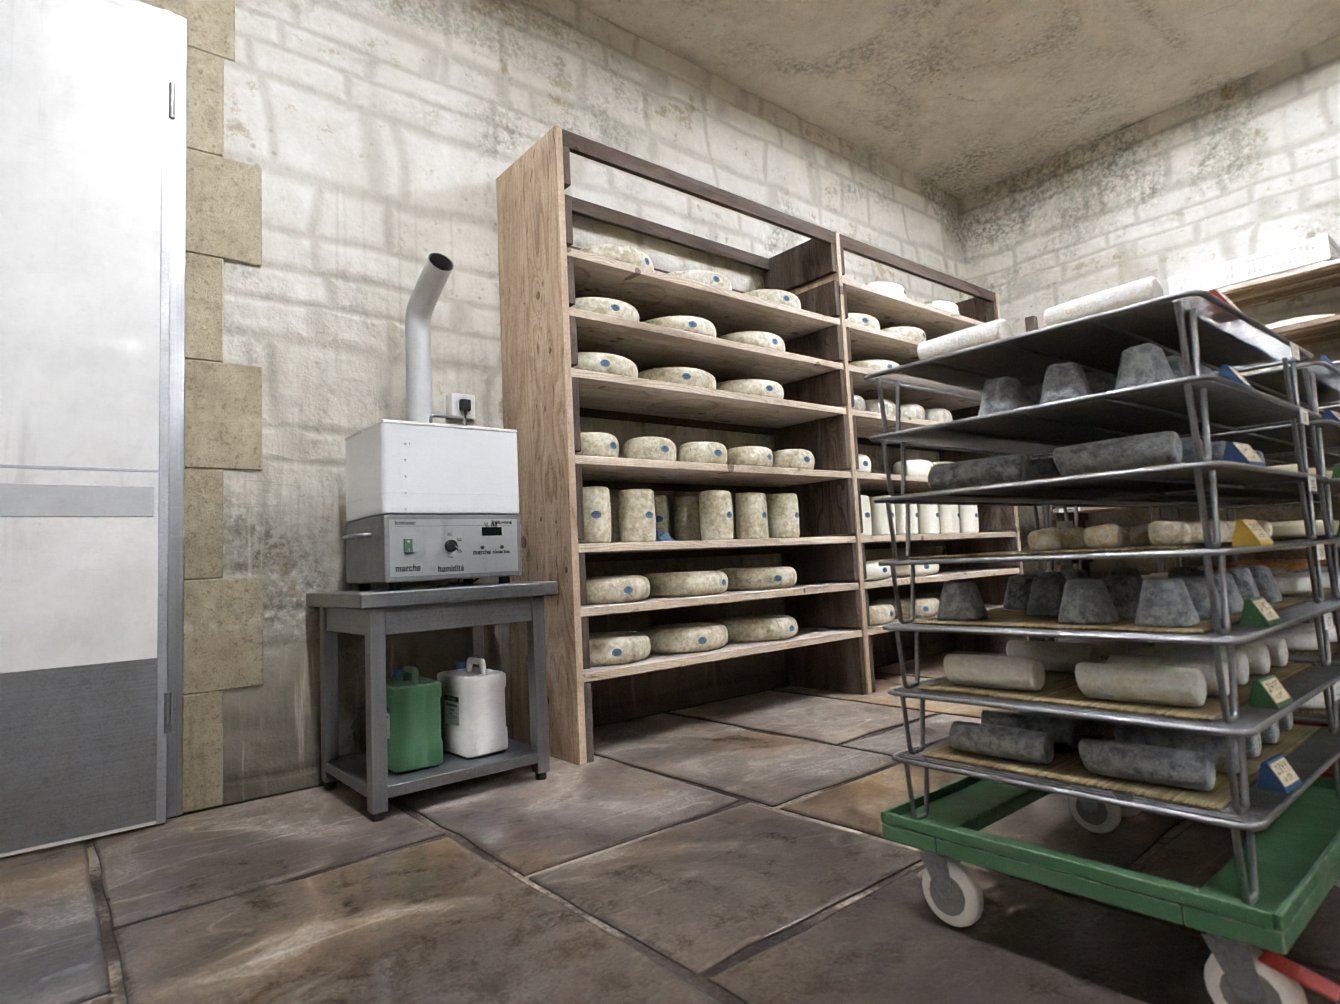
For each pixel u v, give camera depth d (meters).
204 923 1.348
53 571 1.816
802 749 2.348
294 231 2.333
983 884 1.349
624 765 2.266
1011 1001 0.999
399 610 1.944
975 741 1.217
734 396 2.874
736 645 2.881
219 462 2.133
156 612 1.938
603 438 2.529
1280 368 1.420
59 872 1.627
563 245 2.432
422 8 2.683
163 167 2.044
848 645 3.250
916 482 3.664
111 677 1.866
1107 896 0.992
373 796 1.851
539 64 2.985
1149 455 1.038
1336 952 1.077
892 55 3.536
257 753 2.130
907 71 3.660
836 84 3.734
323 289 2.372
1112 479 1.120
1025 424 1.256
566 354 2.398
